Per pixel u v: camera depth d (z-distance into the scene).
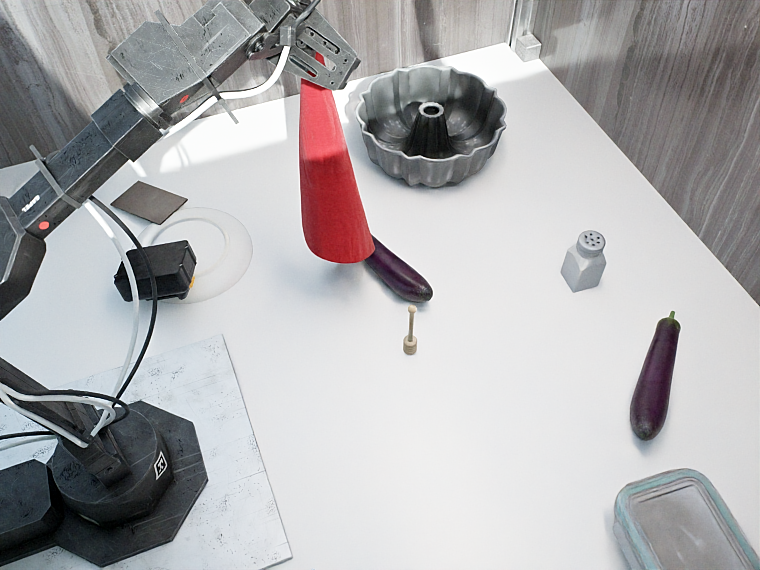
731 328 1.075
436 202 1.238
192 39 0.564
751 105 0.997
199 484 0.913
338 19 1.328
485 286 1.126
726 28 0.997
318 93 0.827
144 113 0.567
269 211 1.227
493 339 1.066
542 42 1.457
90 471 0.780
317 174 0.910
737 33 0.982
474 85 1.308
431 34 1.435
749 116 1.006
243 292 1.122
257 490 0.917
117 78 1.250
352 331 1.076
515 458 0.951
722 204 1.109
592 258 1.064
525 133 1.345
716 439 0.966
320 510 0.910
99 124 0.573
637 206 1.229
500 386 1.017
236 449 0.951
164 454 0.893
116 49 0.562
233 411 0.985
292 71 0.687
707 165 1.114
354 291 1.122
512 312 1.095
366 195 1.249
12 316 1.096
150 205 1.216
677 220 1.209
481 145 1.310
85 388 1.008
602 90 1.313
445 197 1.245
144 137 0.574
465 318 1.089
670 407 0.996
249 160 1.305
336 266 1.152
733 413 0.989
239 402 0.994
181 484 0.913
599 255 1.062
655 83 1.171
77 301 1.113
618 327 1.077
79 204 0.580
